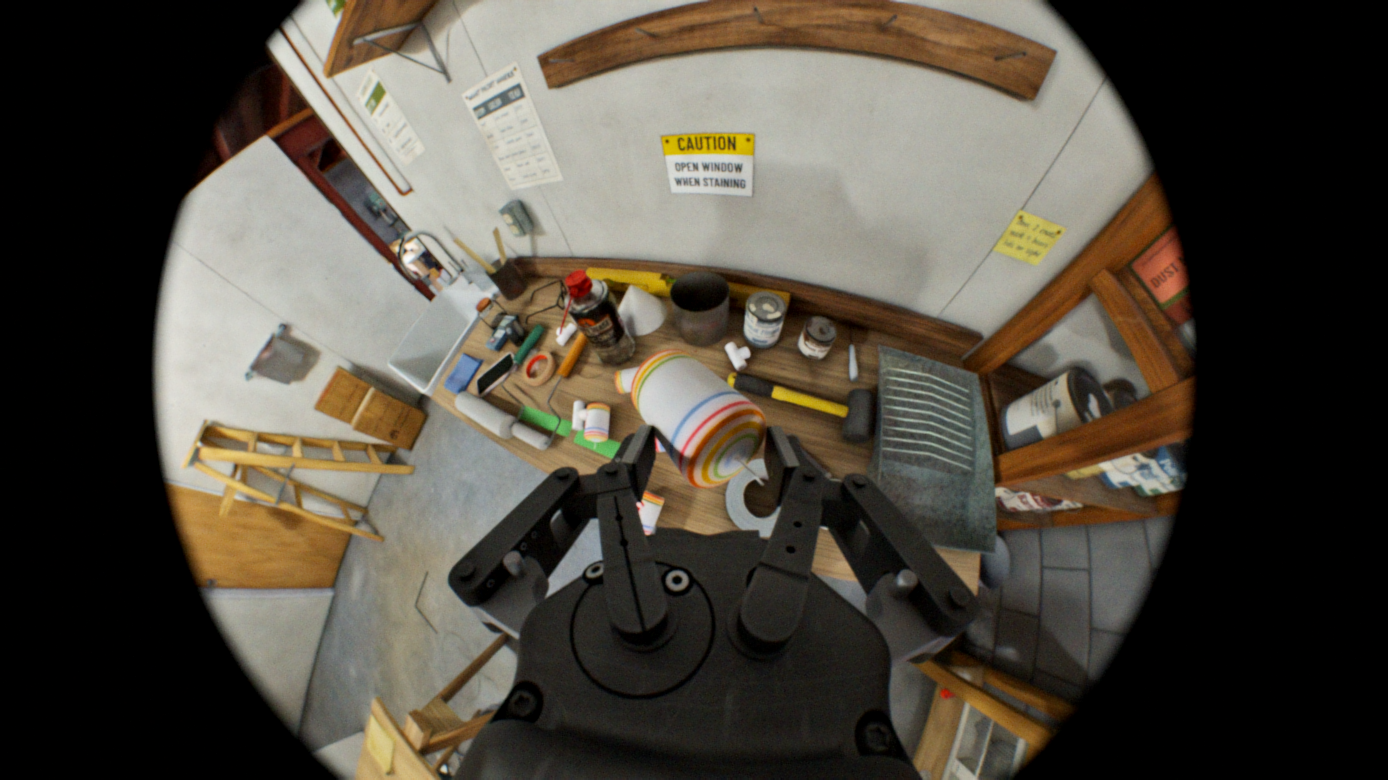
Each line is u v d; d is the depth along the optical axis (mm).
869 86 211
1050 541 423
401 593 1032
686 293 635
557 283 852
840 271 507
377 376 1457
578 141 429
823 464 453
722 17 191
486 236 790
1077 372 218
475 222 734
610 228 630
